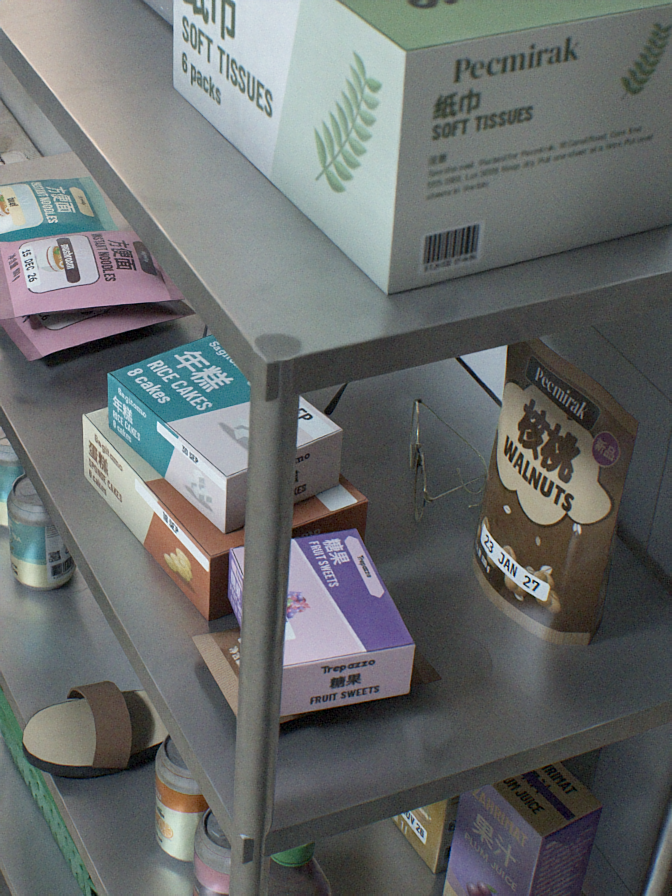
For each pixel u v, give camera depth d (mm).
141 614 1259
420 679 1178
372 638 1131
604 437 1137
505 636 1232
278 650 1001
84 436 1365
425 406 1395
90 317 1524
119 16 1232
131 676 1711
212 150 1067
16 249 1564
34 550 1774
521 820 1305
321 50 934
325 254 967
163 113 1108
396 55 861
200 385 1298
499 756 1138
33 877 1951
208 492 1237
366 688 1139
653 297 956
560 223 954
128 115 1106
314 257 964
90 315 1526
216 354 1331
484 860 1371
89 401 1471
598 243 974
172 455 1266
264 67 1004
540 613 1221
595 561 1178
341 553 1200
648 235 981
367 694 1142
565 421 1166
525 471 1203
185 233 987
